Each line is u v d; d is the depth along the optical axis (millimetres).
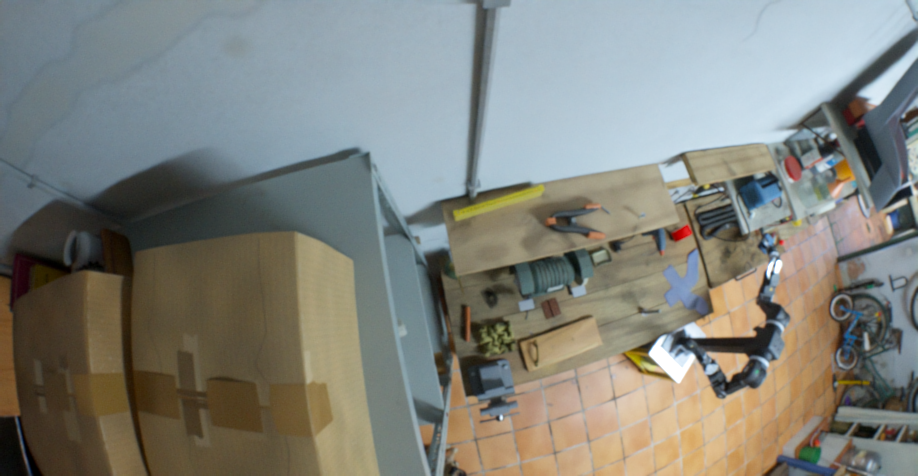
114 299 240
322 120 407
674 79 449
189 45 221
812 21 267
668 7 295
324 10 249
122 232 440
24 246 347
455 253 756
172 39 204
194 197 486
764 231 1366
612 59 392
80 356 171
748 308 2071
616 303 1276
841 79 428
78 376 163
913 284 976
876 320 1448
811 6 237
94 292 210
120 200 399
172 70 236
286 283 254
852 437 1064
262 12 226
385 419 367
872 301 1485
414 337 822
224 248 263
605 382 1954
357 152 508
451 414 1906
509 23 314
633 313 1261
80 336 177
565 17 313
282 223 448
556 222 779
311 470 204
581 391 1941
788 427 1666
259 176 493
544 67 396
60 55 130
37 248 388
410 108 432
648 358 1794
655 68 418
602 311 1267
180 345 233
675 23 322
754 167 783
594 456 1784
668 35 345
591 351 1217
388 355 394
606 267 1325
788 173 781
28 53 96
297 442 212
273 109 357
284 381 229
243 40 246
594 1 290
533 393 1947
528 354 1202
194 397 219
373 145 500
